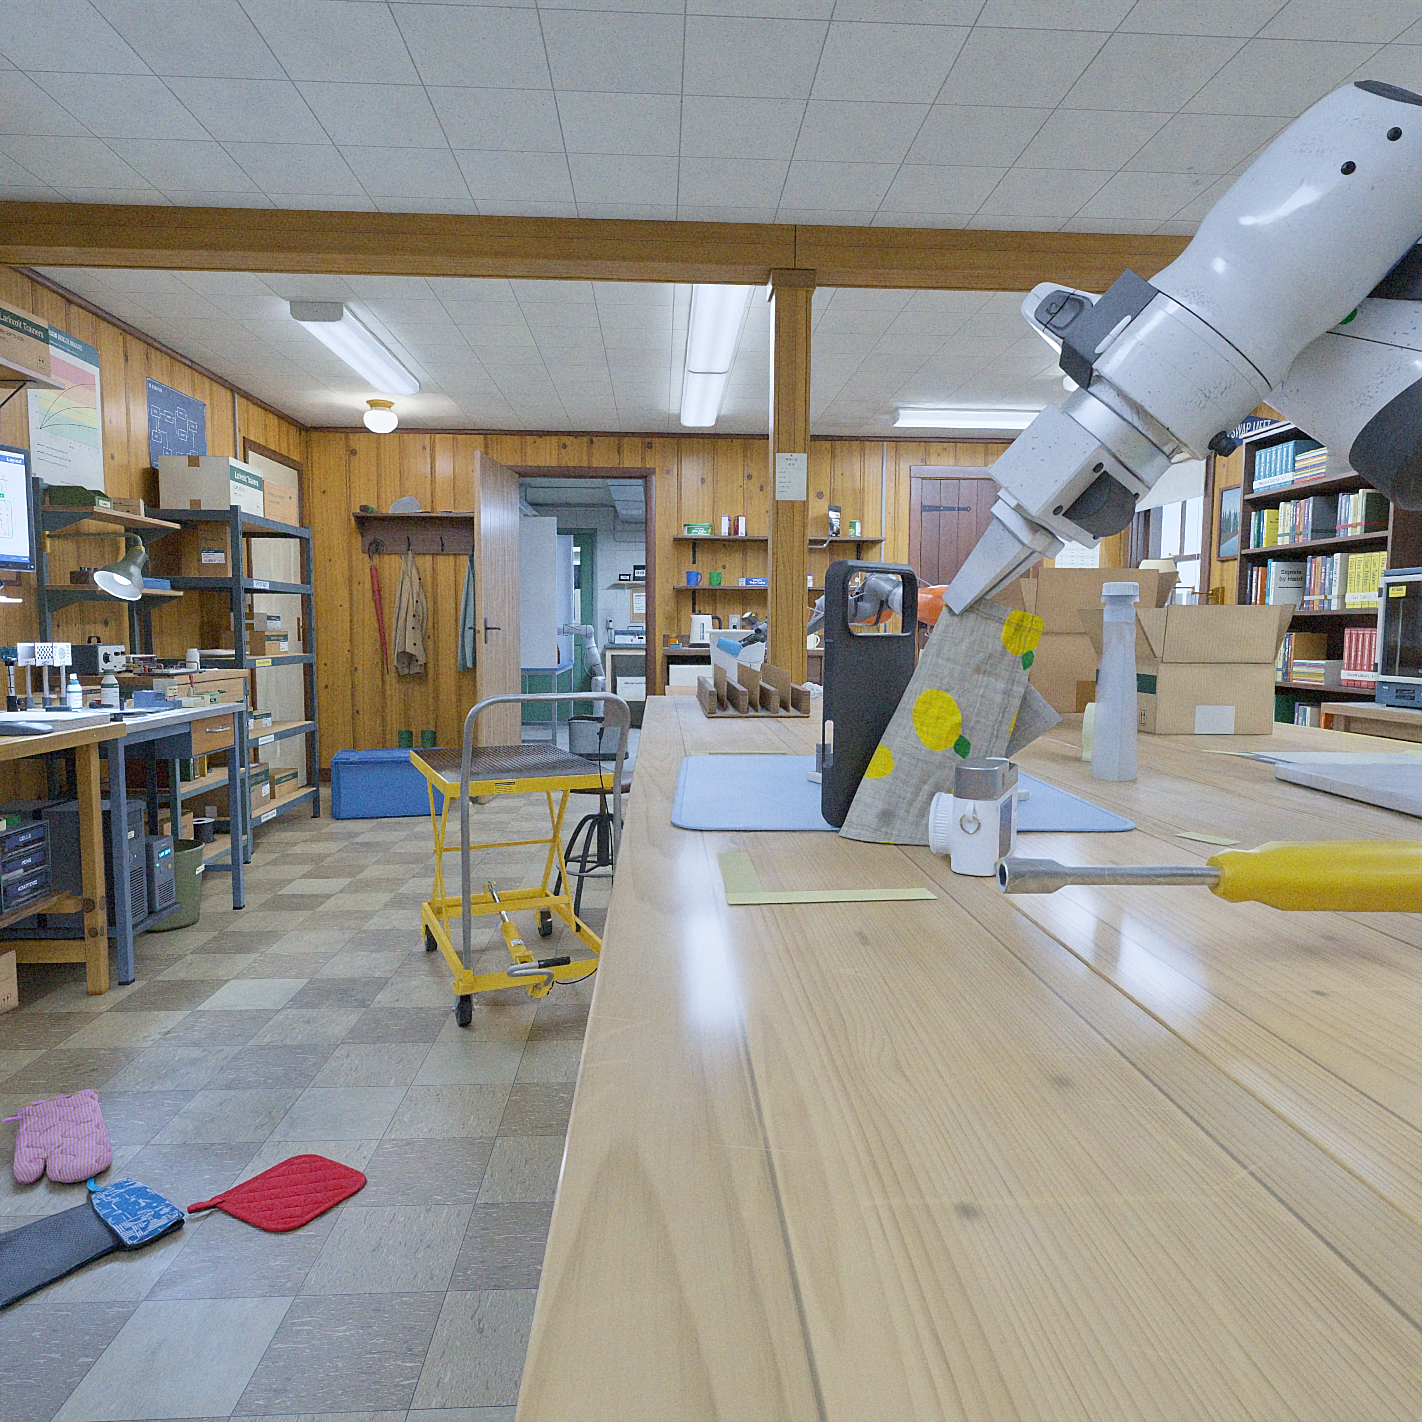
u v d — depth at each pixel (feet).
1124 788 2.579
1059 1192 0.724
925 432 20.592
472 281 11.744
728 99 7.668
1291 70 7.226
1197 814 2.220
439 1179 5.923
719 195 9.370
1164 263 10.269
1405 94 1.449
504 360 15.218
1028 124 8.020
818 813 2.163
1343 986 1.149
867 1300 0.607
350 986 9.085
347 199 9.506
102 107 7.841
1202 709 3.917
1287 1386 0.540
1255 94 7.552
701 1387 0.536
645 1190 0.724
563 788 8.405
